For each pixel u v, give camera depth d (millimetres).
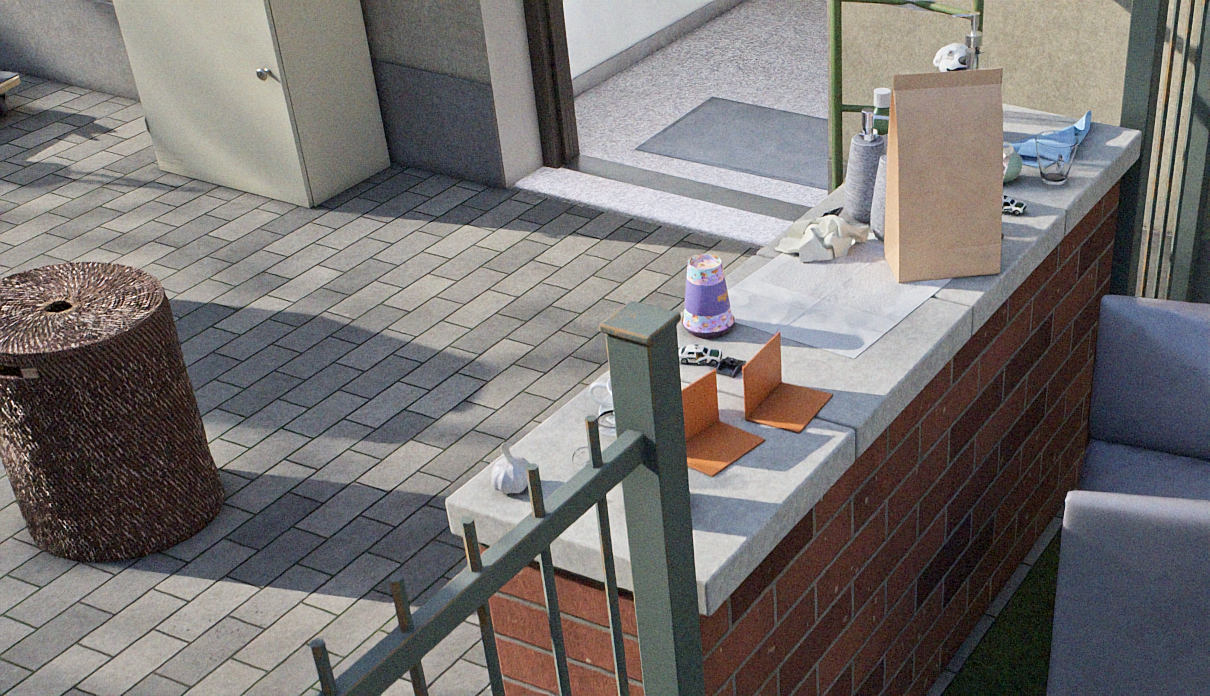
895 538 2809
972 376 2931
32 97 5429
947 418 2875
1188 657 2621
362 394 4031
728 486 2309
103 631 3296
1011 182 3143
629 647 2304
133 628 3306
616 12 5660
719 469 2335
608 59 5685
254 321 4299
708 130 5360
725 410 2467
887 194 2800
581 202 4921
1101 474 3027
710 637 2258
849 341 2640
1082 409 3660
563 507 1800
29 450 3306
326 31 4690
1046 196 3098
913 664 3090
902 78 2635
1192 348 2957
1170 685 2663
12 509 3613
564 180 5040
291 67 4610
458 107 4868
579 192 4975
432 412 3975
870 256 2879
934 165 2699
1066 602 2601
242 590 3413
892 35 4157
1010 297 2997
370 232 4723
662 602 2068
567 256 4641
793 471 2344
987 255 2812
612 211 4879
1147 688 2675
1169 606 2565
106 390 3260
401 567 3489
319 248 4636
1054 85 4049
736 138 5315
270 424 3913
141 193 4882
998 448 3187
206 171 4926
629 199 4947
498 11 4717
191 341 4208
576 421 2431
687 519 2033
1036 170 3190
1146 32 3268
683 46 5974
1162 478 2957
